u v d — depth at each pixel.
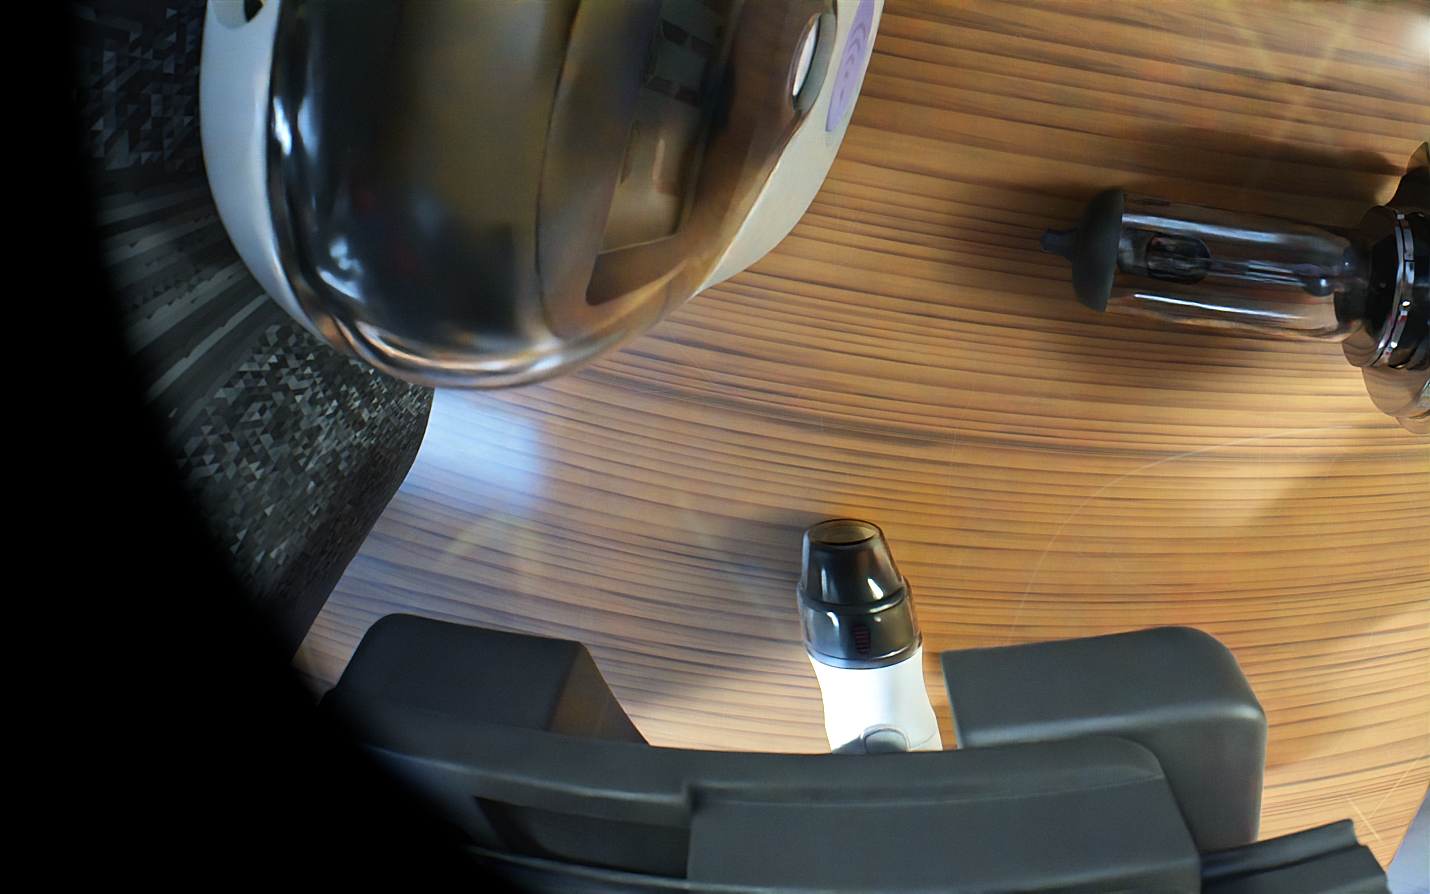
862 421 0.131
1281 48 0.154
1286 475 0.157
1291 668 0.159
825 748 0.126
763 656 0.124
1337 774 0.164
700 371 0.122
